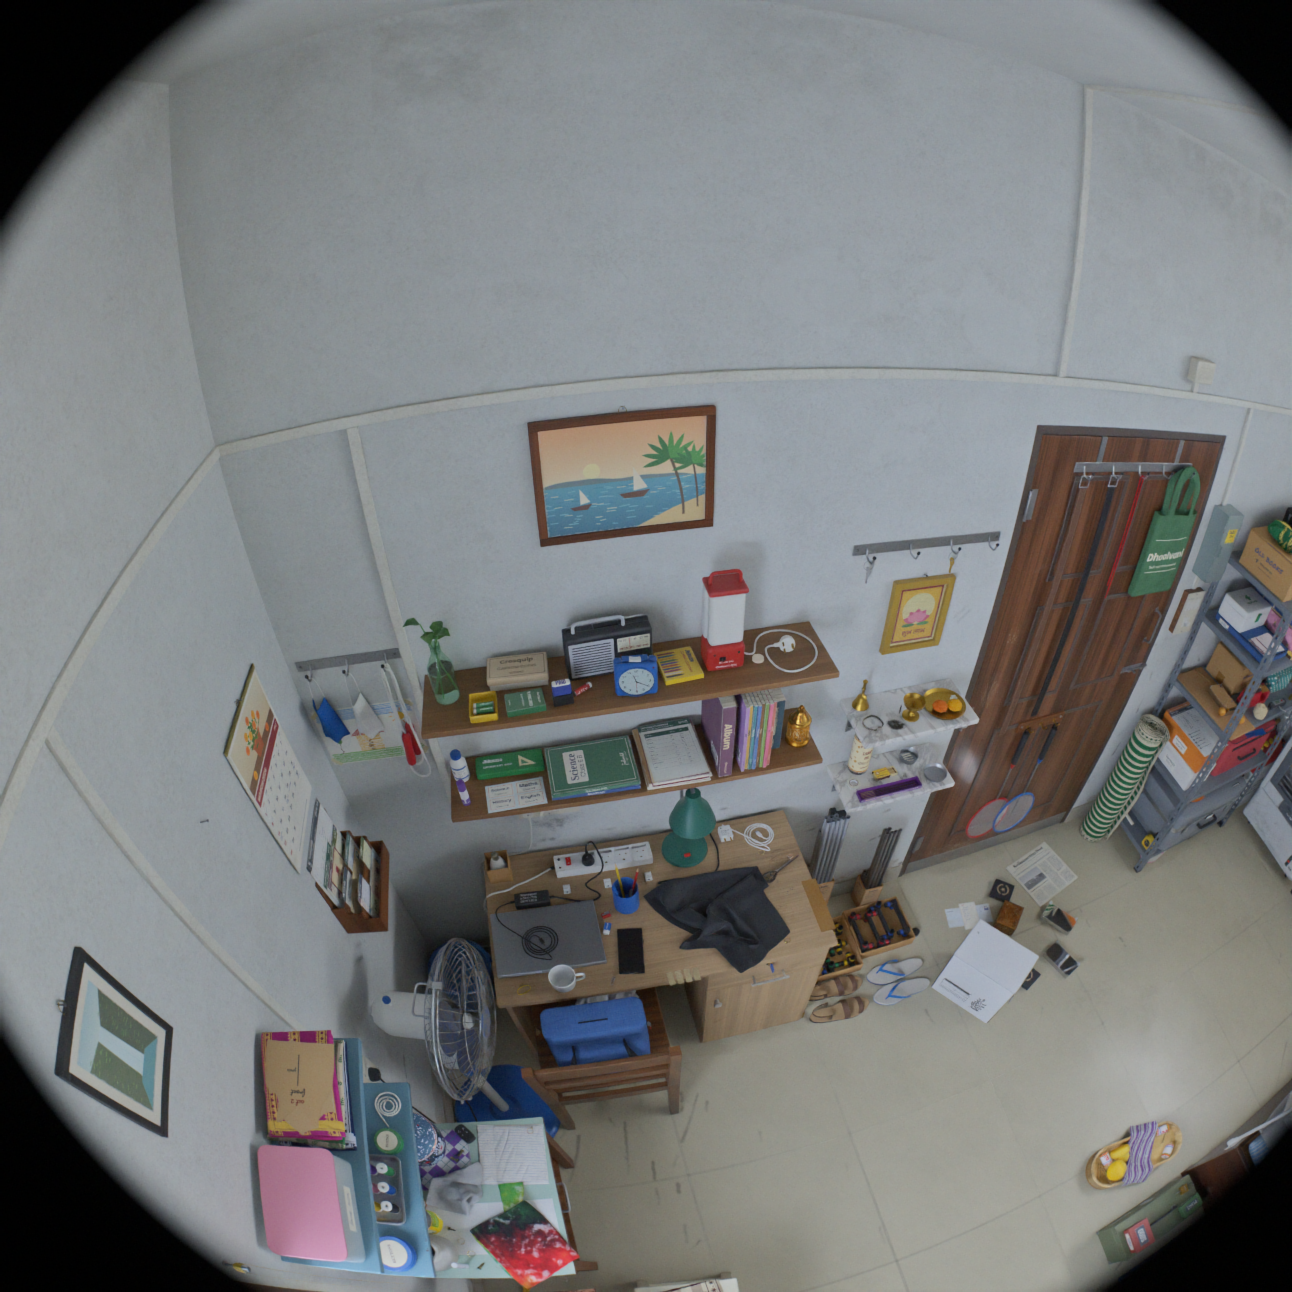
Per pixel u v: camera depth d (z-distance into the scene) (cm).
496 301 127.0
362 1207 79.1
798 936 200.4
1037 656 228.6
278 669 158.0
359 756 187.8
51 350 62.8
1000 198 130.5
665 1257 166.1
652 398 147.2
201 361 115.4
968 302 146.4
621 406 146.1
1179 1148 162.7
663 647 185.1
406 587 160.5
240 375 120.3
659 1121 212.2
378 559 153.1
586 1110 215.0
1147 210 134.7
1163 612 235.4
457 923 247.6
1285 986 210.9
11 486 56.9
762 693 183.0
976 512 184.6
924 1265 154.3
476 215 115.2
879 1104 213.2
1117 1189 160.4
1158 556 208.2
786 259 133.7
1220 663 253.2
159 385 99.5
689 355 143.0
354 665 169.8
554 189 115.6
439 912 241.1
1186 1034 209.4
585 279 128.4
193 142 86.3
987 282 143.8
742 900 210.0
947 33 100.1
